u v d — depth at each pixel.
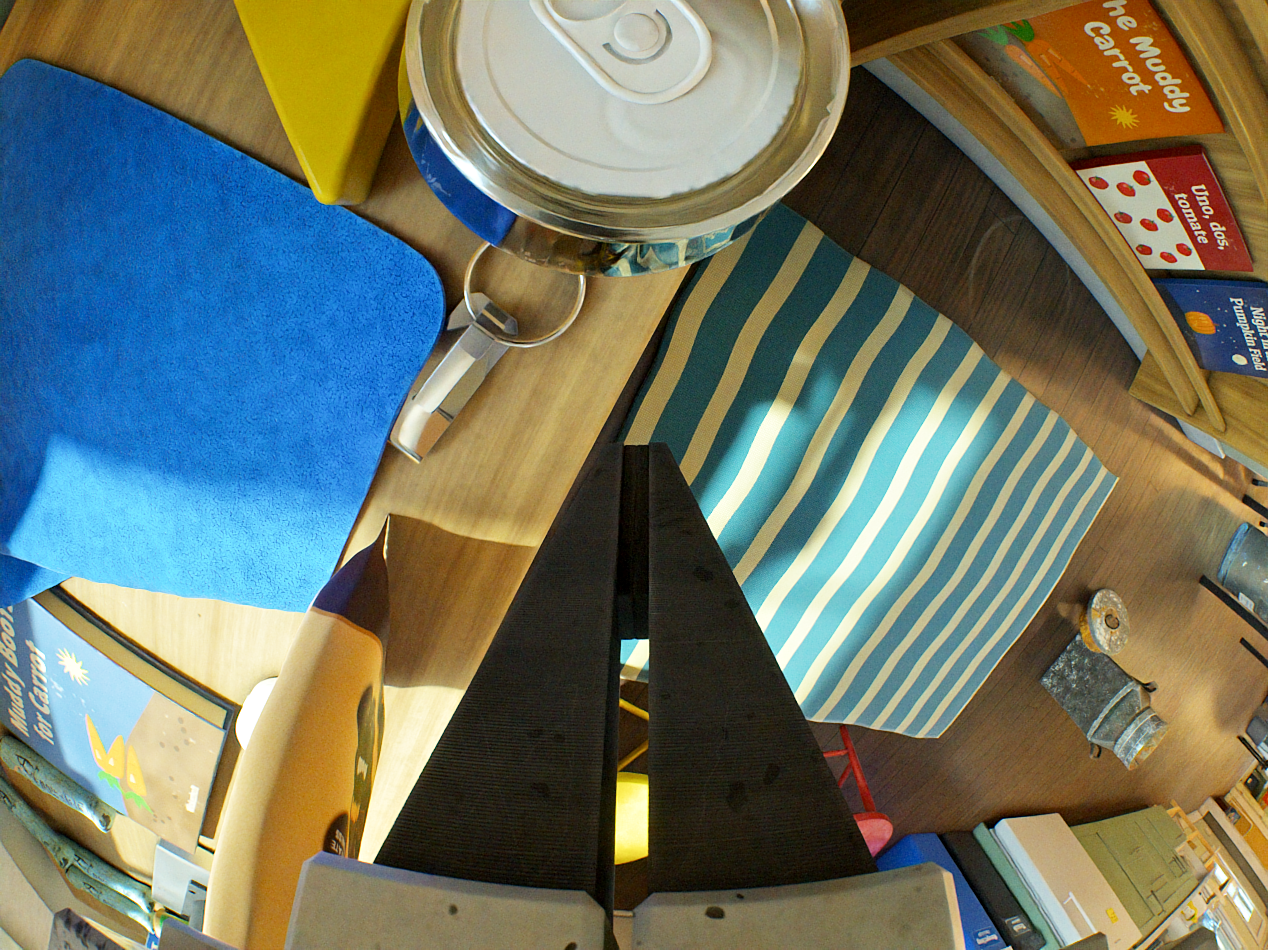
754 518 0.940
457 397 0.164
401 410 0.161
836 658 1.104
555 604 0.067
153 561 0.159
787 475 0.920
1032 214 0.792
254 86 0.124
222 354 0.150
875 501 0.970
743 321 0.812
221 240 0.137
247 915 0.059
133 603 0.177
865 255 0.807
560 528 0.079
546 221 0.064
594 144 0.066
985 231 0.819
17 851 0.218
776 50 0.064
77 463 0.149
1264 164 0.204
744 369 0.839
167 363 0.147
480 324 0.152
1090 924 1.078
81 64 0.098
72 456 0.148
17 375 0.131
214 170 0.129
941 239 0.814
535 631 0.063
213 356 0.149
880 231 0.796
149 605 0.179
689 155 0.068
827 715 1.166
